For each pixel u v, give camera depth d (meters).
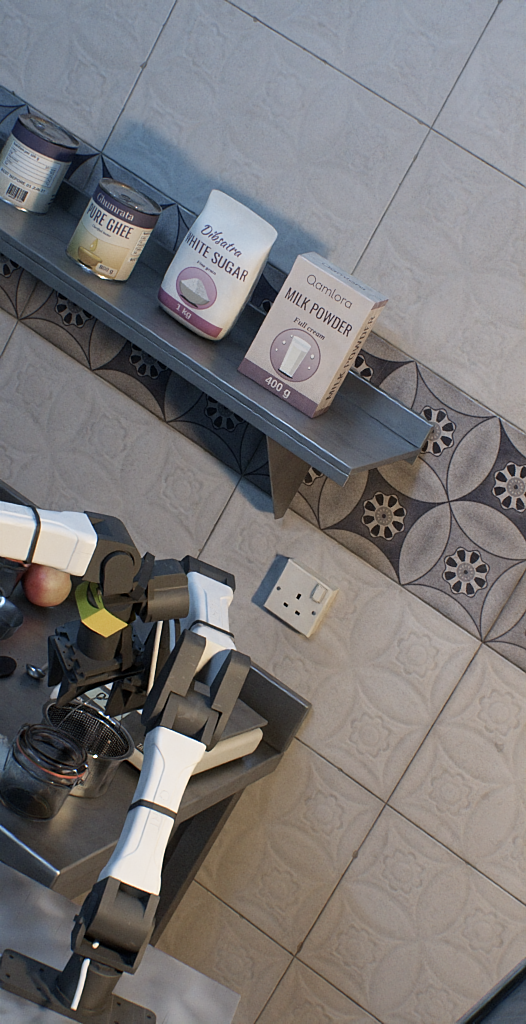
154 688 2.888
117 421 3.693
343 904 3.636
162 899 3.671
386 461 3.350
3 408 3.775
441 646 3.516
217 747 3.404
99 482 3.720
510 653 3.473
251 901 3.701
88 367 3.702
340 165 3.487
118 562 2.765
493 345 3.425
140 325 3.338
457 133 3.407
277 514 3.547
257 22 3.513
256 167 3.543
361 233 3.487
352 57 3.459
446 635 3.511
